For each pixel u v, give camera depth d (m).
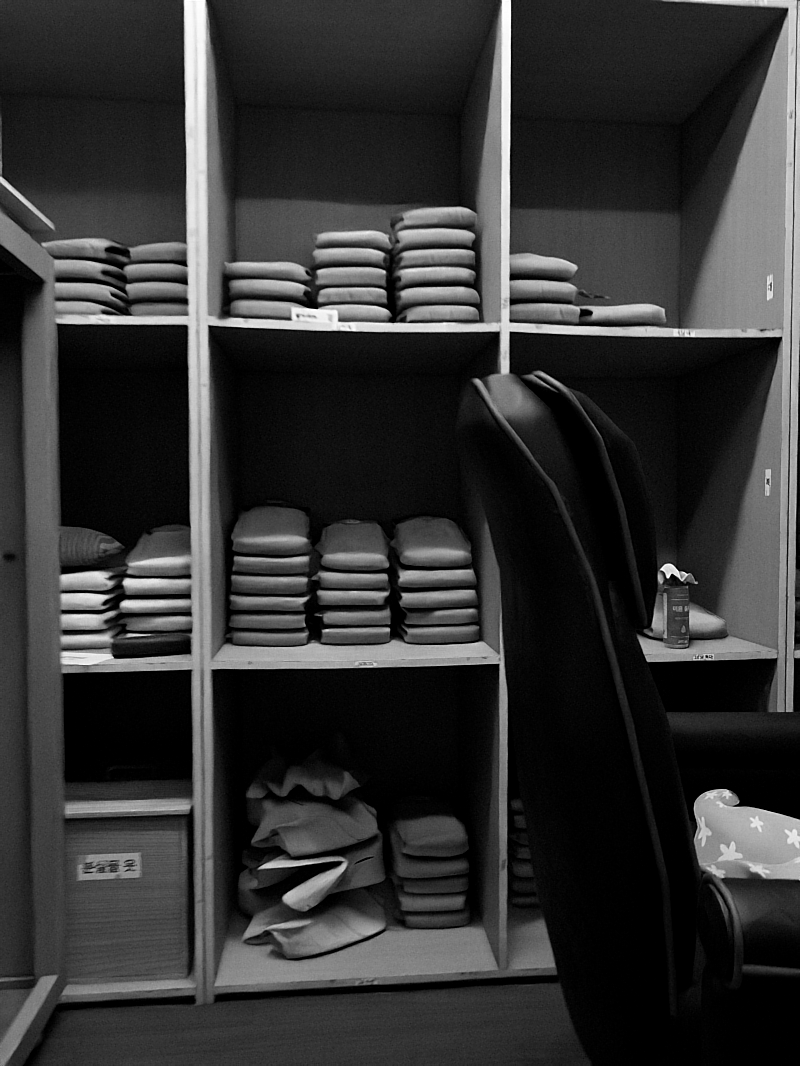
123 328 1.496
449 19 1.596
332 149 1.953
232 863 1.816
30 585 1.392
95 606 1.635
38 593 1.394
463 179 1.944
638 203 2.029
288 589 1.656
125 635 1.780
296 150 1.945
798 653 1.612
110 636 1.663
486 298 1.668
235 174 1.933
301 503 1.977
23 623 1.425
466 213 1.666
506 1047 1.400
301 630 1.701
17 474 1.415
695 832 1.180
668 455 2.061
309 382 1.968
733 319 1.776
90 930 1.527
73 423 1.919
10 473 1.414
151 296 1.641
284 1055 1.380
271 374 1.959
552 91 1.870
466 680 1.931
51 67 1.768
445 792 2.037
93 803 1.556
